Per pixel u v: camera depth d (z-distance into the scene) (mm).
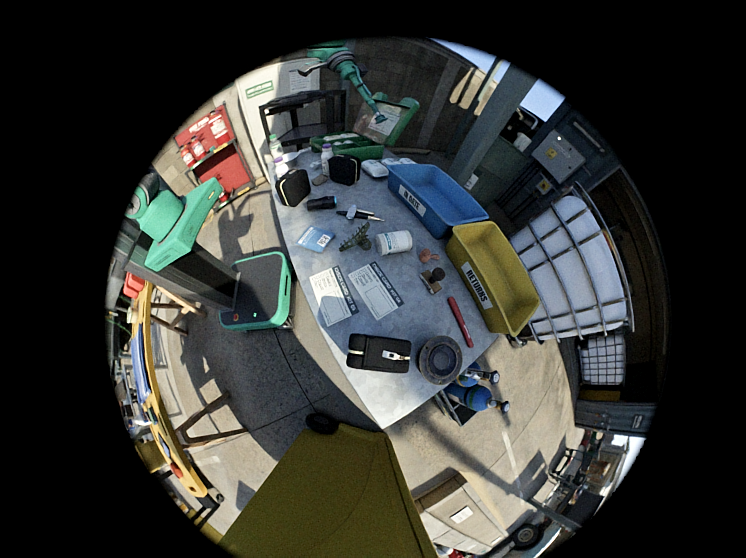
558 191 835
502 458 1025
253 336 884
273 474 273
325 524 168
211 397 675
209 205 201
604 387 1260
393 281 350
